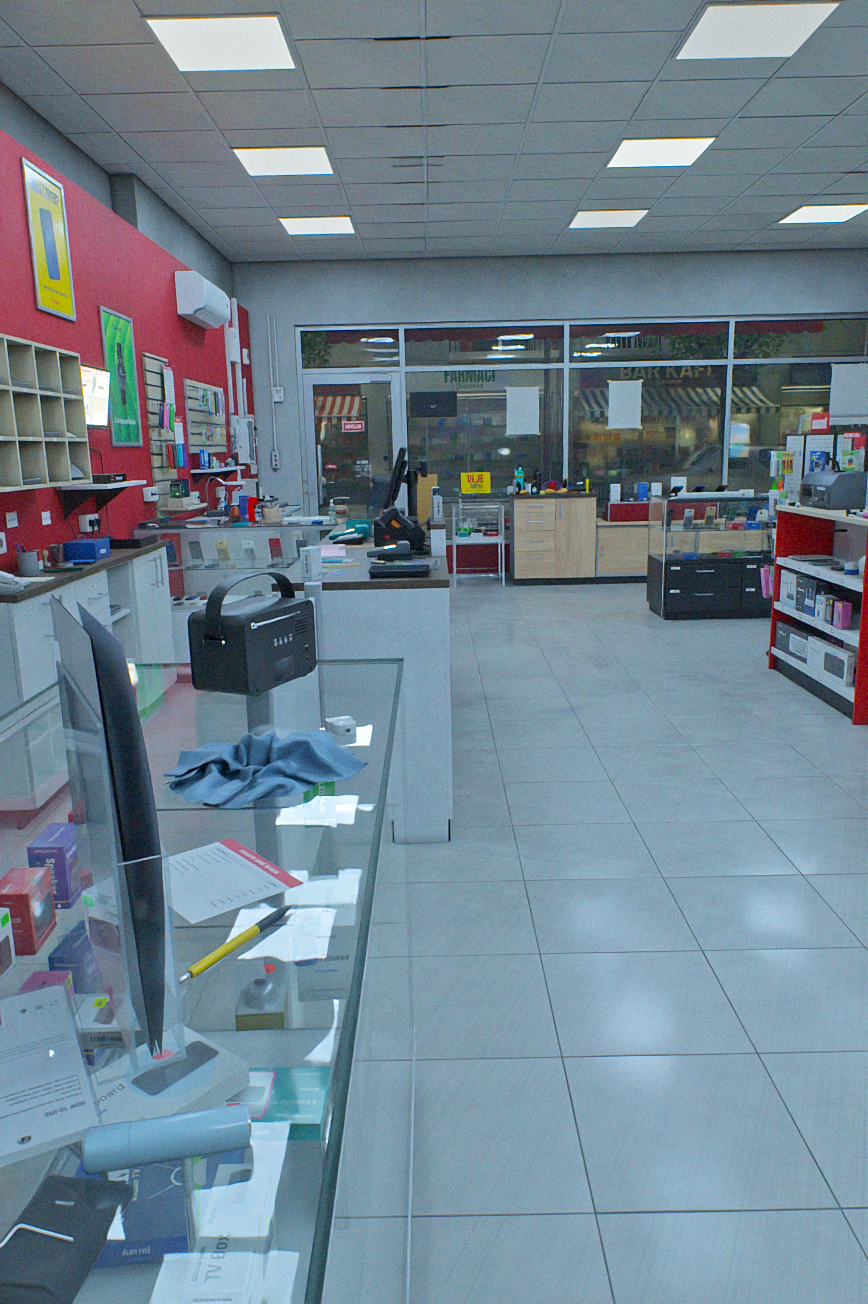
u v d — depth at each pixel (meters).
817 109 5.317
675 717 4.817
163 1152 0.559
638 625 7.242
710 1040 2.221
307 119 5.291
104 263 5.224
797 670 5.411
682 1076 2.098
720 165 6.356
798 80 4.874
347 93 4.914
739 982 2.456
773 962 2.546
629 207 7.443
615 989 2.437
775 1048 2.187
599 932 2.722
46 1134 0.580
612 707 5.025
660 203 7.338
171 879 0.940
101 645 0.698
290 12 3.988
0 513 3.902
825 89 5.010
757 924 2.748
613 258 9.246
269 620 1.623
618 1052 2.186
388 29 4.172
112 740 0.768
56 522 4.480
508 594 8.875
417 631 3.191
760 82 4.891
